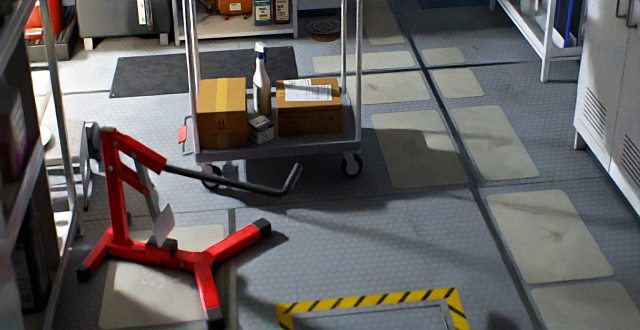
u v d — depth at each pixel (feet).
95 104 14.175
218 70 15.187
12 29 8.260
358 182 12.045
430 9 17.510
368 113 13.767
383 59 15.482
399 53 15.692
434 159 12.526
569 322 9.541
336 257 10.607
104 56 15.791
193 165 12.498
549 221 11.173
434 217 11.299
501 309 9.750
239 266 10.485
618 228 11.031
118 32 15.978
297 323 9.603
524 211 11.373
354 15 17.298
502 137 13.039
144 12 15.878
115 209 10.418
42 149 9.235
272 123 11.951
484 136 13.073
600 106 11.595
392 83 14.654
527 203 11.531
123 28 15.958
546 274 10.256
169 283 10.220
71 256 10.705
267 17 16.382
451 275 10.277
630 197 10.830
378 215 11.357
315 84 12.505
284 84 12.518
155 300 9.962
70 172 10.691
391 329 9.498
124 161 12.622
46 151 11.314
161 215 10.337
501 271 10.327
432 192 11.803
